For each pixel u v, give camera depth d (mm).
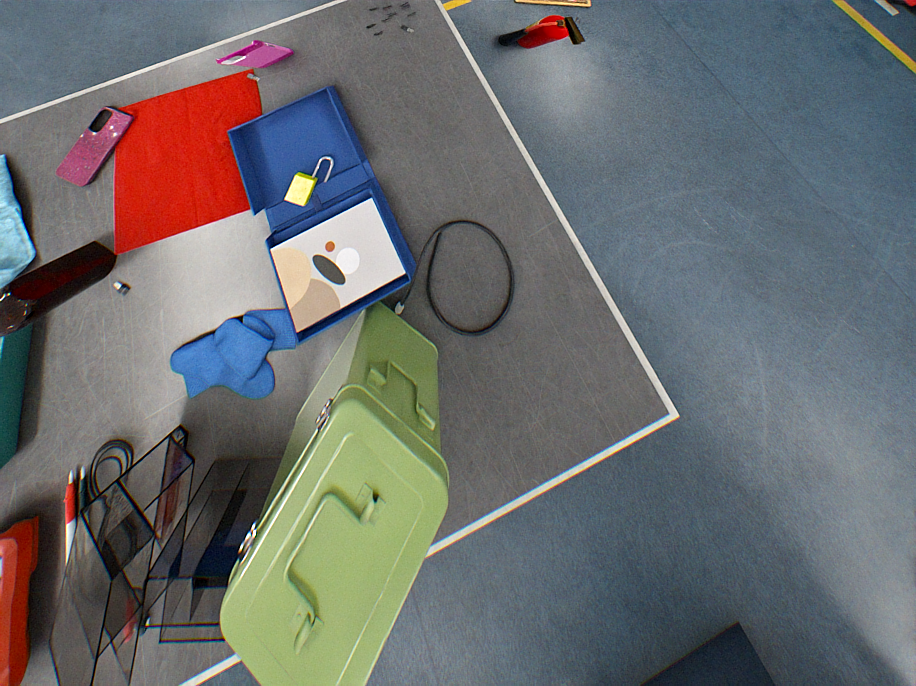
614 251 1126
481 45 1440
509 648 816
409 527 276
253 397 425
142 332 458
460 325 446
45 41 1543
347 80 587
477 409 412
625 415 405
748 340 1022
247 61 523
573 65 1387
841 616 813
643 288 1083
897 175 1178
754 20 1430
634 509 896
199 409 424
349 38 619
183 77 603
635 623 823
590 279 459
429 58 596
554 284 459
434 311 449
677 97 1317
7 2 1639
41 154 559
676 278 1090
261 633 258
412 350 409
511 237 483
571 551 872
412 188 514
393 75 587
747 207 1160
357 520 276
